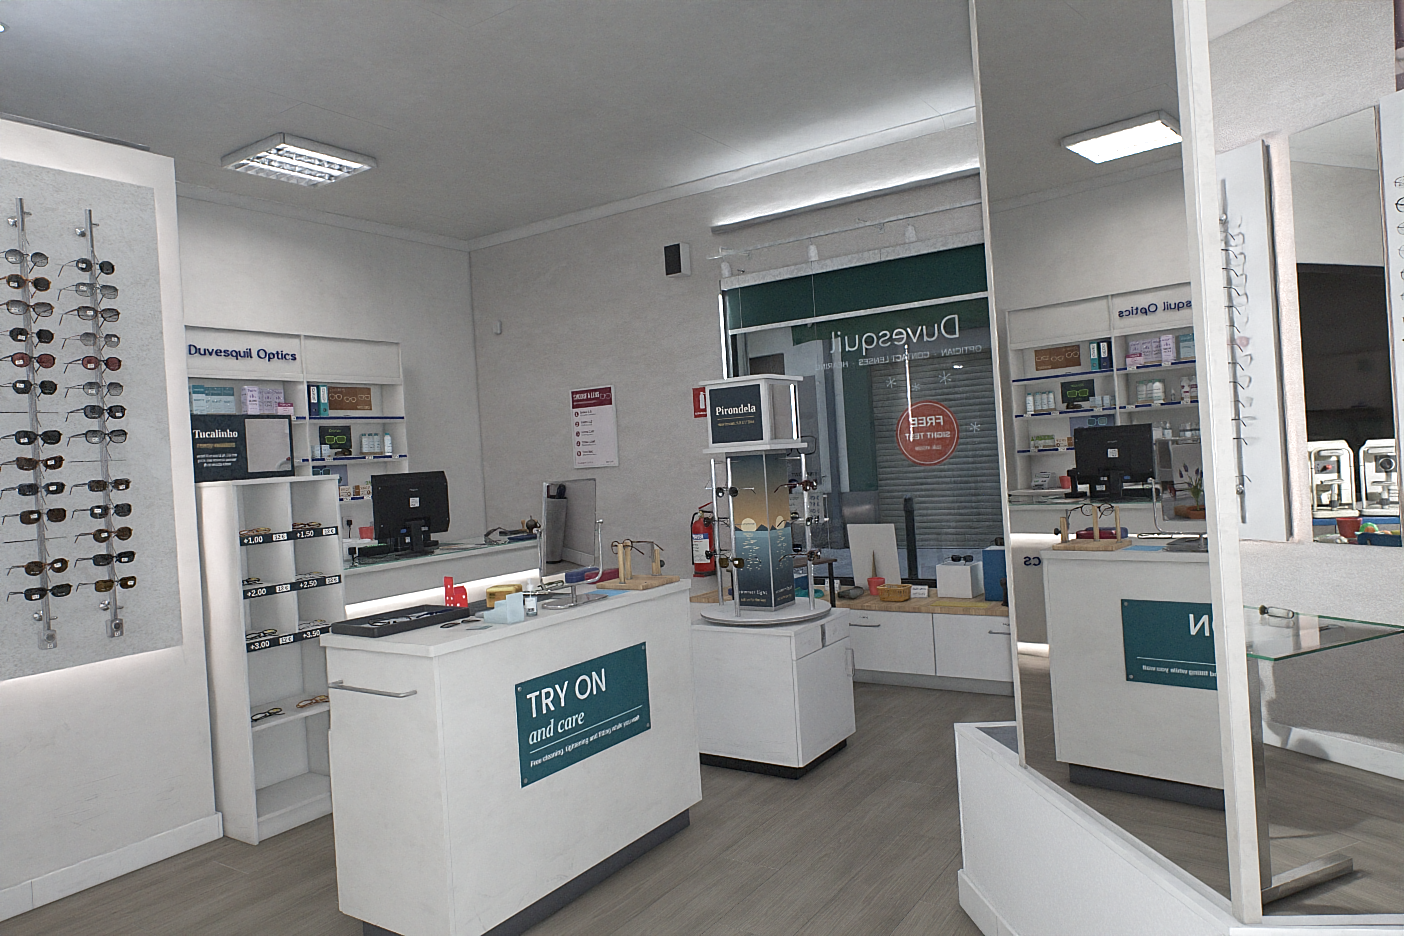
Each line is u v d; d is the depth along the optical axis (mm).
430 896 2468
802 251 6017
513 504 7575
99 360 3071
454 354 7576
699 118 5225
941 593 5293
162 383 3395
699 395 6506
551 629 2798
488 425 7705
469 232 7411
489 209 6791
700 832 3329
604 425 6988
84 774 3201
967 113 5351
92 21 3732
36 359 2906
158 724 3409
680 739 3313
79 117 4673
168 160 3543
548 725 2761
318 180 5732
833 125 5475
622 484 6927
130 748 3326
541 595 3212
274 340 6021
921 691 5026
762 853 3122
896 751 4072
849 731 4131
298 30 3913
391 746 2537
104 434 3072
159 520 3362
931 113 5377
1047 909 2162
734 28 4146
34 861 3066
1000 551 5034
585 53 4305
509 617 2676
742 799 3621
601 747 2953
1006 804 2356
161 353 3398
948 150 5456
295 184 5747
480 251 7683
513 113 4979
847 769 3884
